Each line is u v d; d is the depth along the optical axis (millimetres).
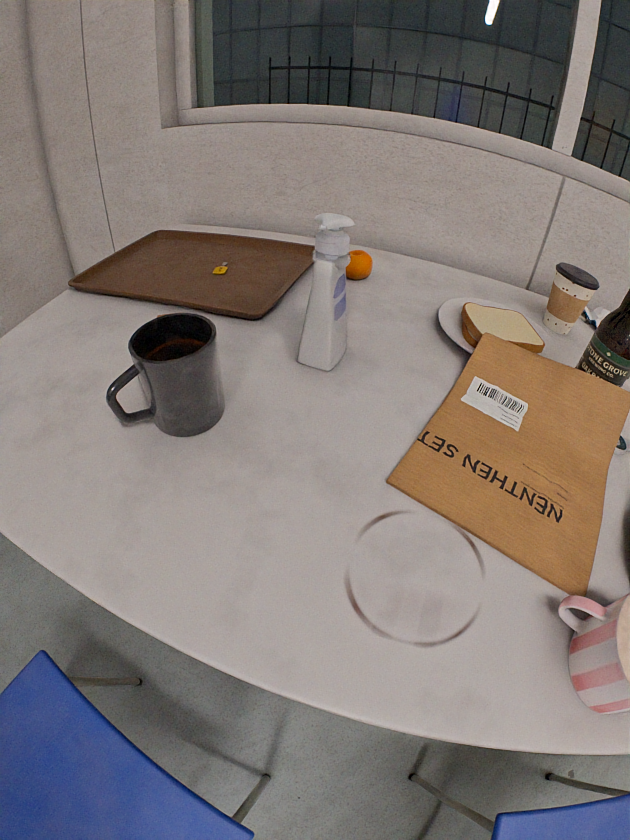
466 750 650
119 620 871
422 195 644
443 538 293
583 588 248
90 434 358
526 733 177
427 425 375
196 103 703
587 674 184
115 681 631
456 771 614
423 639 235
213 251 690
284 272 620
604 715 173
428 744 673
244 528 296
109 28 503
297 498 318
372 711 200
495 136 547
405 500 319
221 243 722
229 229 800
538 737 173
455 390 417
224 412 386
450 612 248
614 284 584
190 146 714
